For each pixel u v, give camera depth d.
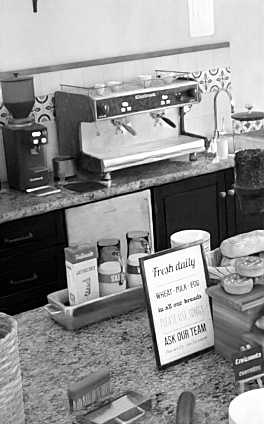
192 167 4.568
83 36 4.761
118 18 4.871
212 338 2.264
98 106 4.307
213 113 5.402
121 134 4.675
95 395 2.036
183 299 2.211
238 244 2.340
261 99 5.633
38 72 4.618
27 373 2.217
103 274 2.576
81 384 2.003
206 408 1.953
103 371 2.062
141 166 4.708
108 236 4.341
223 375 2.110
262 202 2.766
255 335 2.060
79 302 2.533
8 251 4.018
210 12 5.244
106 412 1.969
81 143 4.517
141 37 4.987
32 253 4.097
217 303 2.186
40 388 2.125
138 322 2.495
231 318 2.141
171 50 5.105
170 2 5.059
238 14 5.380
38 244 4.107
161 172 4.510
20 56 4.561
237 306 2.067
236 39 5.410
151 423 1.907
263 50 5.560
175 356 2.197
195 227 4.670
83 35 4.760
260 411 1.794
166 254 2.181
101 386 2.046
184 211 4.603
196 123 5.337
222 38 5.342
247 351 1.969
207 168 4.589
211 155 4.797
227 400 1.982
